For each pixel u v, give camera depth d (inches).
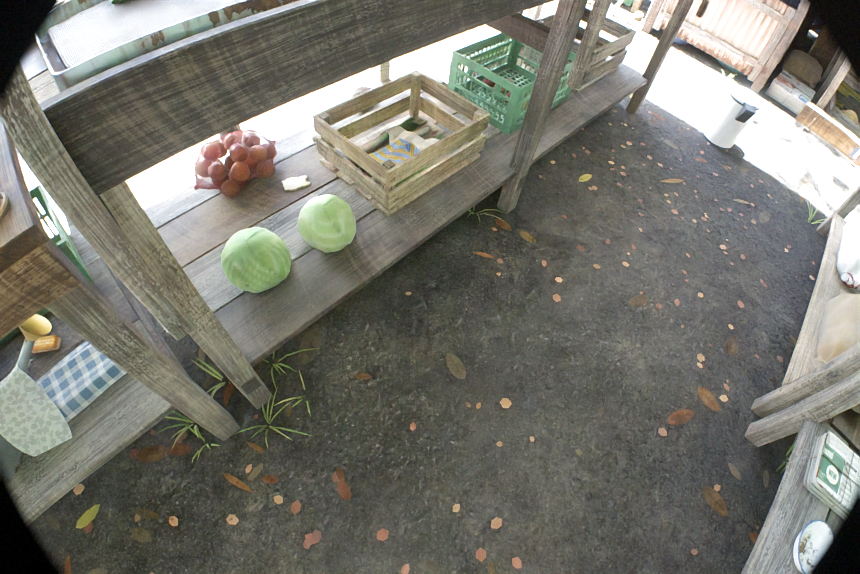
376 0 19.95
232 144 46.58
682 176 71.84
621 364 49.66
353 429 42.55
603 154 72.65
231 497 37.66
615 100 69.07
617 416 45.92
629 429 45.17
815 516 31.75
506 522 38.91
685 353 51.33
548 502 40.25
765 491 42.03
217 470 38.86
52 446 28.85
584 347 50.50
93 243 15.82
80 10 17.97
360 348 47.65
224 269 38.44
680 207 66.97
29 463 27.75
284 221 46.97
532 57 70.63
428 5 22.66
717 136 77.44
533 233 60.24
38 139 11.78
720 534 39.28
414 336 49.15
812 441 36.00
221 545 35.23
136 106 14.90
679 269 59.21
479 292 53.56
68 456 28.75
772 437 42.53
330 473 39.95
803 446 35.67
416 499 39.40
